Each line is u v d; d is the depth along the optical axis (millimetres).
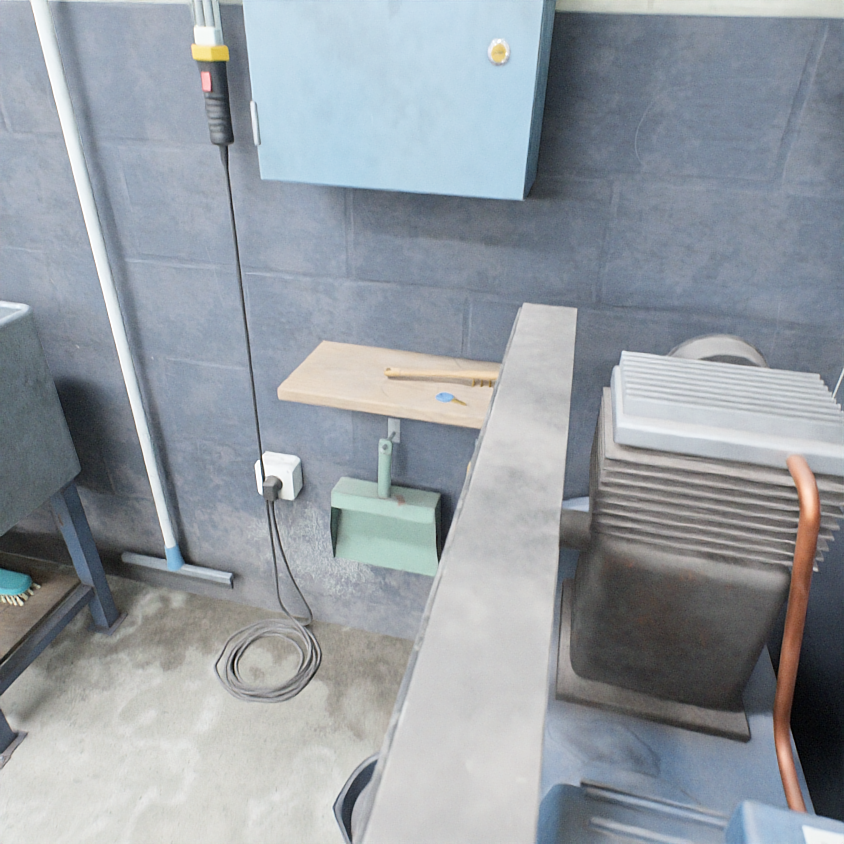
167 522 1448
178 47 954
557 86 863
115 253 1167
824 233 877
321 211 1032
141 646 1487
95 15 959
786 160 845
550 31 796
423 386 1008
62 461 1253
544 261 988
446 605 334
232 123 993
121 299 1216
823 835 303
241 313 1168
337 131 785
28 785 1203
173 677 1417
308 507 1380
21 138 1093
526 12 676
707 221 905
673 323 990
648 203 911
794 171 849
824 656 894
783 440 511
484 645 312
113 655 1463
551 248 975
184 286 1167
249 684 1399
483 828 238
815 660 919
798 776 616
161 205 1094
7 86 1050
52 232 1175
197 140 1021
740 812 315
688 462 533
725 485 526
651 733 651
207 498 1441
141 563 1543
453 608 332
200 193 1066
